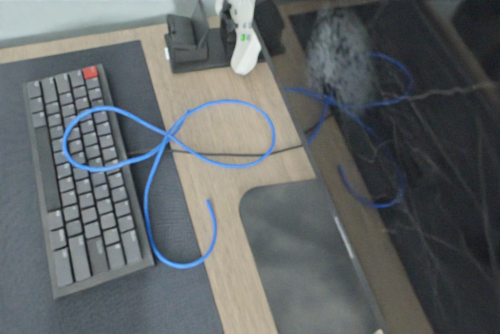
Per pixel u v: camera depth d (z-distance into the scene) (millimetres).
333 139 295
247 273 433
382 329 296
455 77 165
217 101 527
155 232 440
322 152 321
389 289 268
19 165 459
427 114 187
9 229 425
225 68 559
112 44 554
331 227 455
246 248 446
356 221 291
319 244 445
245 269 435
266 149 507
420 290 231
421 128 194
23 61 525
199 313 407
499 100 147
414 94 193
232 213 463
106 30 594
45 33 563
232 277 430
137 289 411
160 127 501
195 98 531
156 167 476
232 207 466
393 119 215
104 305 401
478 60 151
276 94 548
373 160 246
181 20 523
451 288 202
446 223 193
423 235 214
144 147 486
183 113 518
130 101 514
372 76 224
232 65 526
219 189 475
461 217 182
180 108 521
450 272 200
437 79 175
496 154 154
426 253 216
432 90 180
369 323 412
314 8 272
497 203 160
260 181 485
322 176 334
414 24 180
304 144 358
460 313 200
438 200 195
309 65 303
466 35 154
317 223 456
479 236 174
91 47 551
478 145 162
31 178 453
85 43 553
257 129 519
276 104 540
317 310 412
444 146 181
